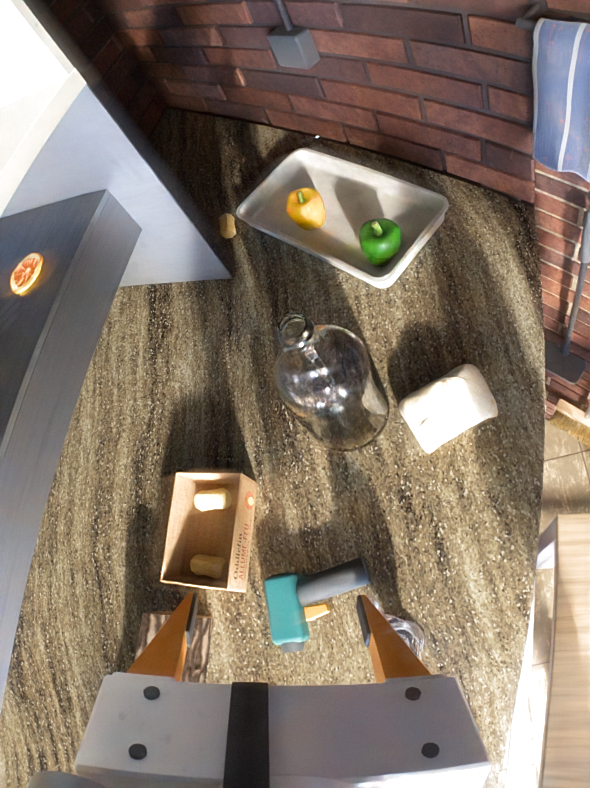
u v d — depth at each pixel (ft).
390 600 2.108
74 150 2.210
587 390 3.946
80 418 3.119
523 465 2.140
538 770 3.648
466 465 2.231
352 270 2.698
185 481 2.553
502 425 2.243
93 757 0.429
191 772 0.428
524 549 1.999
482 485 2.171
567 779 1.860
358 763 0.449
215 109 3.958
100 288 2.508
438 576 2.081
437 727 0.494
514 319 2.420
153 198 2.504
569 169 1.979
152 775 0.420
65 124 2.041
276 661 2.154
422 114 2.619
